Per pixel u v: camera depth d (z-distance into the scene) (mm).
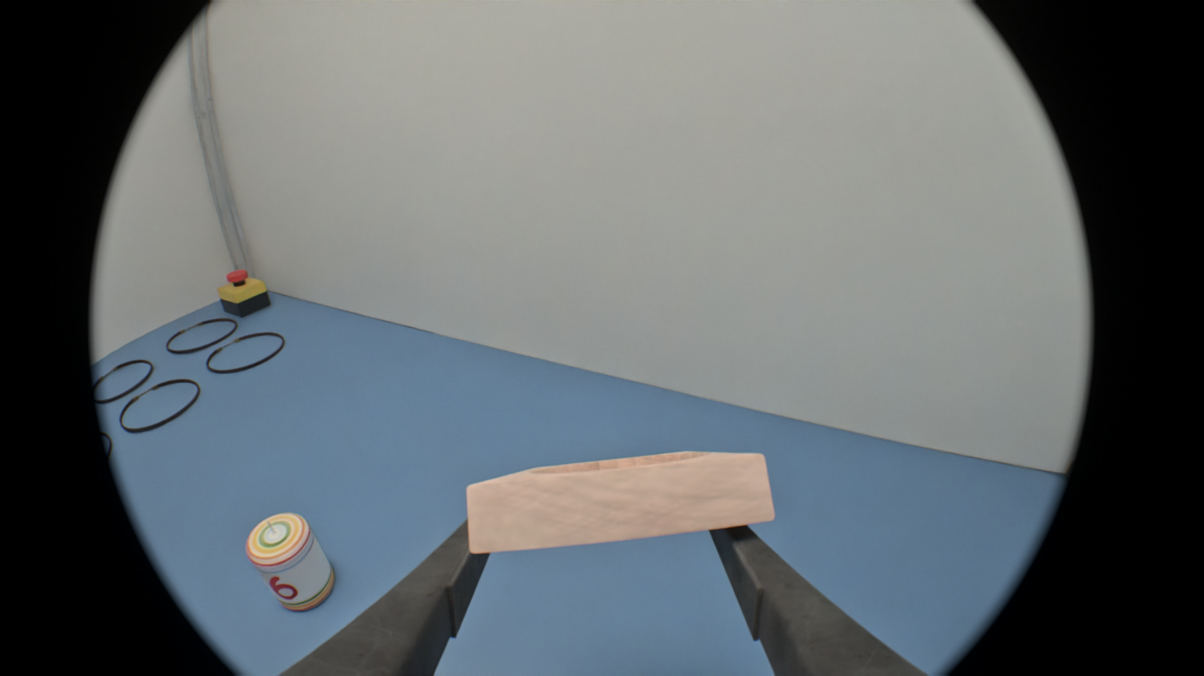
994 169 374
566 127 520
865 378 517
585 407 589
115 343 665
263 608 323
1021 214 379
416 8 518
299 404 573
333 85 616
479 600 352
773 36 402
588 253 584
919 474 481
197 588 324
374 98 600
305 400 582
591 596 360
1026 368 435
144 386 582
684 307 566
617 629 334
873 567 378
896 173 413
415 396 601
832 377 533
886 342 489
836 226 458
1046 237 375
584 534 94
